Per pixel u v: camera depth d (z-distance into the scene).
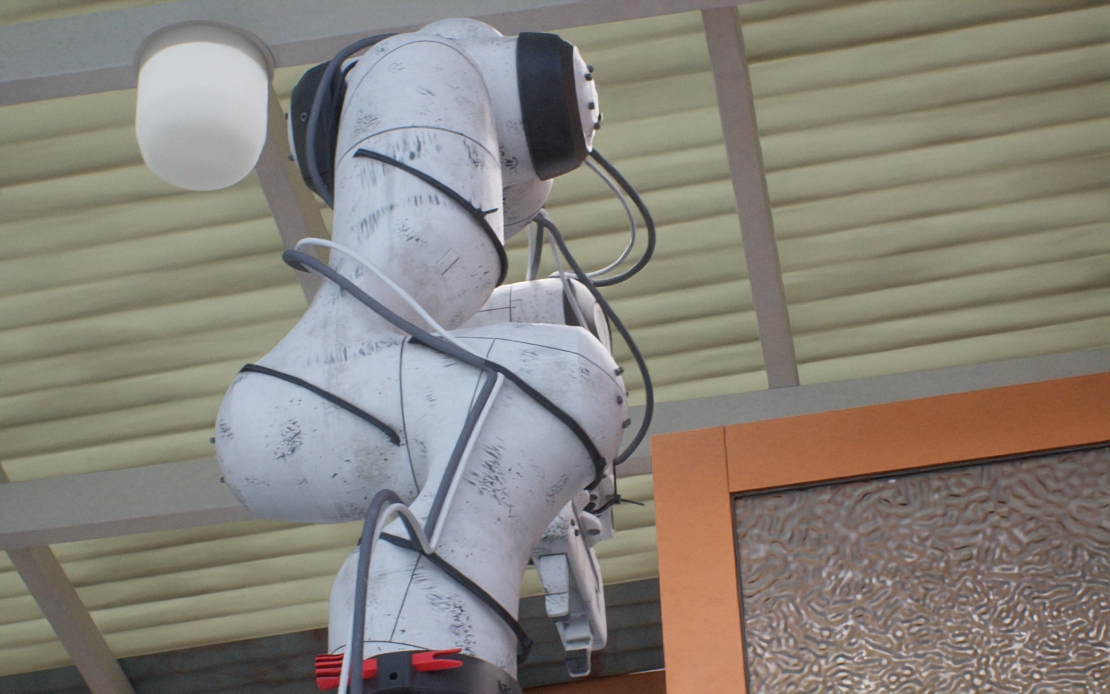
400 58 1.865
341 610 1.642
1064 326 4.210
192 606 4.648
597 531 2.354
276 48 3.305
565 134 1.954
